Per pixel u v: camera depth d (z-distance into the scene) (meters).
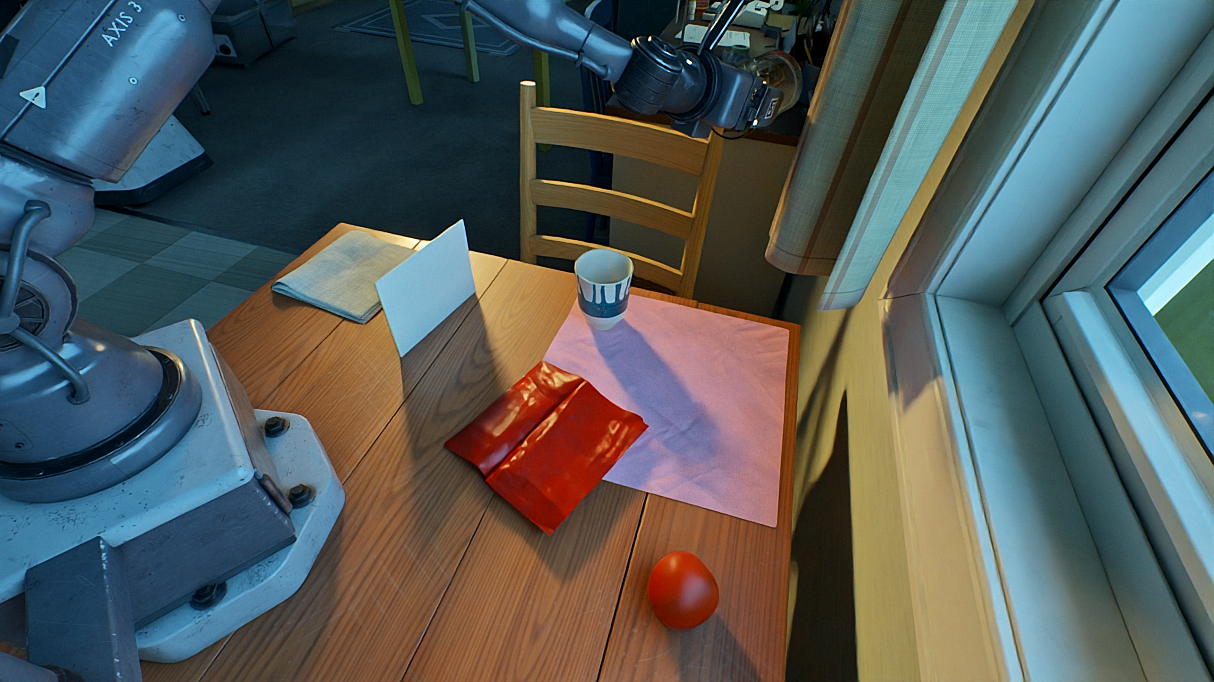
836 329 0.916
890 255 0.716
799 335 0.782
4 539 0.347
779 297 1.811
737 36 1.831
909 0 0.412
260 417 0.576
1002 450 0.405
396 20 2.786
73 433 0.351
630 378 0.703
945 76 0.401
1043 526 0.361
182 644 0.438
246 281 1.911
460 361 0.710
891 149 0.440
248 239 2.083
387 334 0.738
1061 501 0.376
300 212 2.241
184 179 2.249
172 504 0.371
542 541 0.542
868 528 0.571
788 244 0.584
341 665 0.456
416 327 0.715
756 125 0.563
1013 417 0.429
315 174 2.470
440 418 0.643
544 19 0.403
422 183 2.464
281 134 2.736
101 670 0.300
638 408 0.668
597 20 1.593
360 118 2.922
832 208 0.542
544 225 2.269
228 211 2.218
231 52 3.264
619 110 1.350
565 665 0.464
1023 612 0.320
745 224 1.491
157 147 2.154
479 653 0.467
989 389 0.449
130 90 0.315
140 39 0.311
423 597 0.498
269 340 0.719
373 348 0.718
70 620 0.316
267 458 0.484
